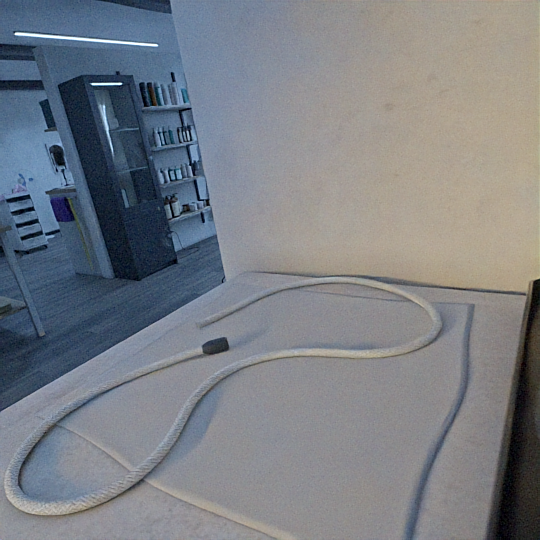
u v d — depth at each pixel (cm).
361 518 20.7
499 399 27.4
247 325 44.1
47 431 32.1
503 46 36.1
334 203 51.5
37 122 680.6
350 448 25.3
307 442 26.4
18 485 26.4
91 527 23.0
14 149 655.6
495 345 33.3
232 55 52.2
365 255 51.6
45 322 307.2
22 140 664.2
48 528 23.4
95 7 359.5
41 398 36.9
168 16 417.5
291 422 28.4
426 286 48.4
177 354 38.6
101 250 381.1
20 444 31.1
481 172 40.7
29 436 30.5
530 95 36.2
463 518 20.0
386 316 40.9
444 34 38.3
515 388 23.9
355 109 45.6
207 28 52.9
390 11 40.1
